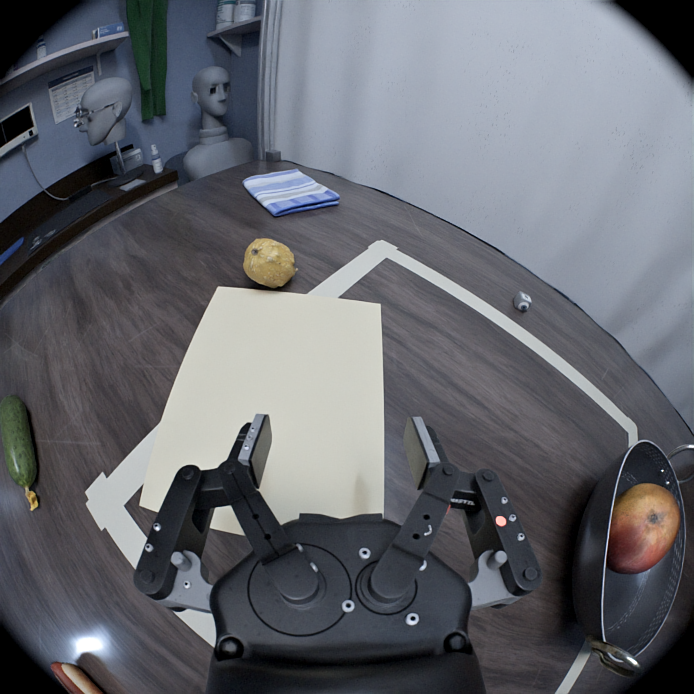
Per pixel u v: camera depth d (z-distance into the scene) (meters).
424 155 0.492
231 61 0.715
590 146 0.254
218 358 0.280
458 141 0.426
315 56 0.402
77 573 0.109
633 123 0.155
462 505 0.100
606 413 0.314
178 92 0.666
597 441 0.281
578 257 0.421
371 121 0.491
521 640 0.128
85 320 0.281
